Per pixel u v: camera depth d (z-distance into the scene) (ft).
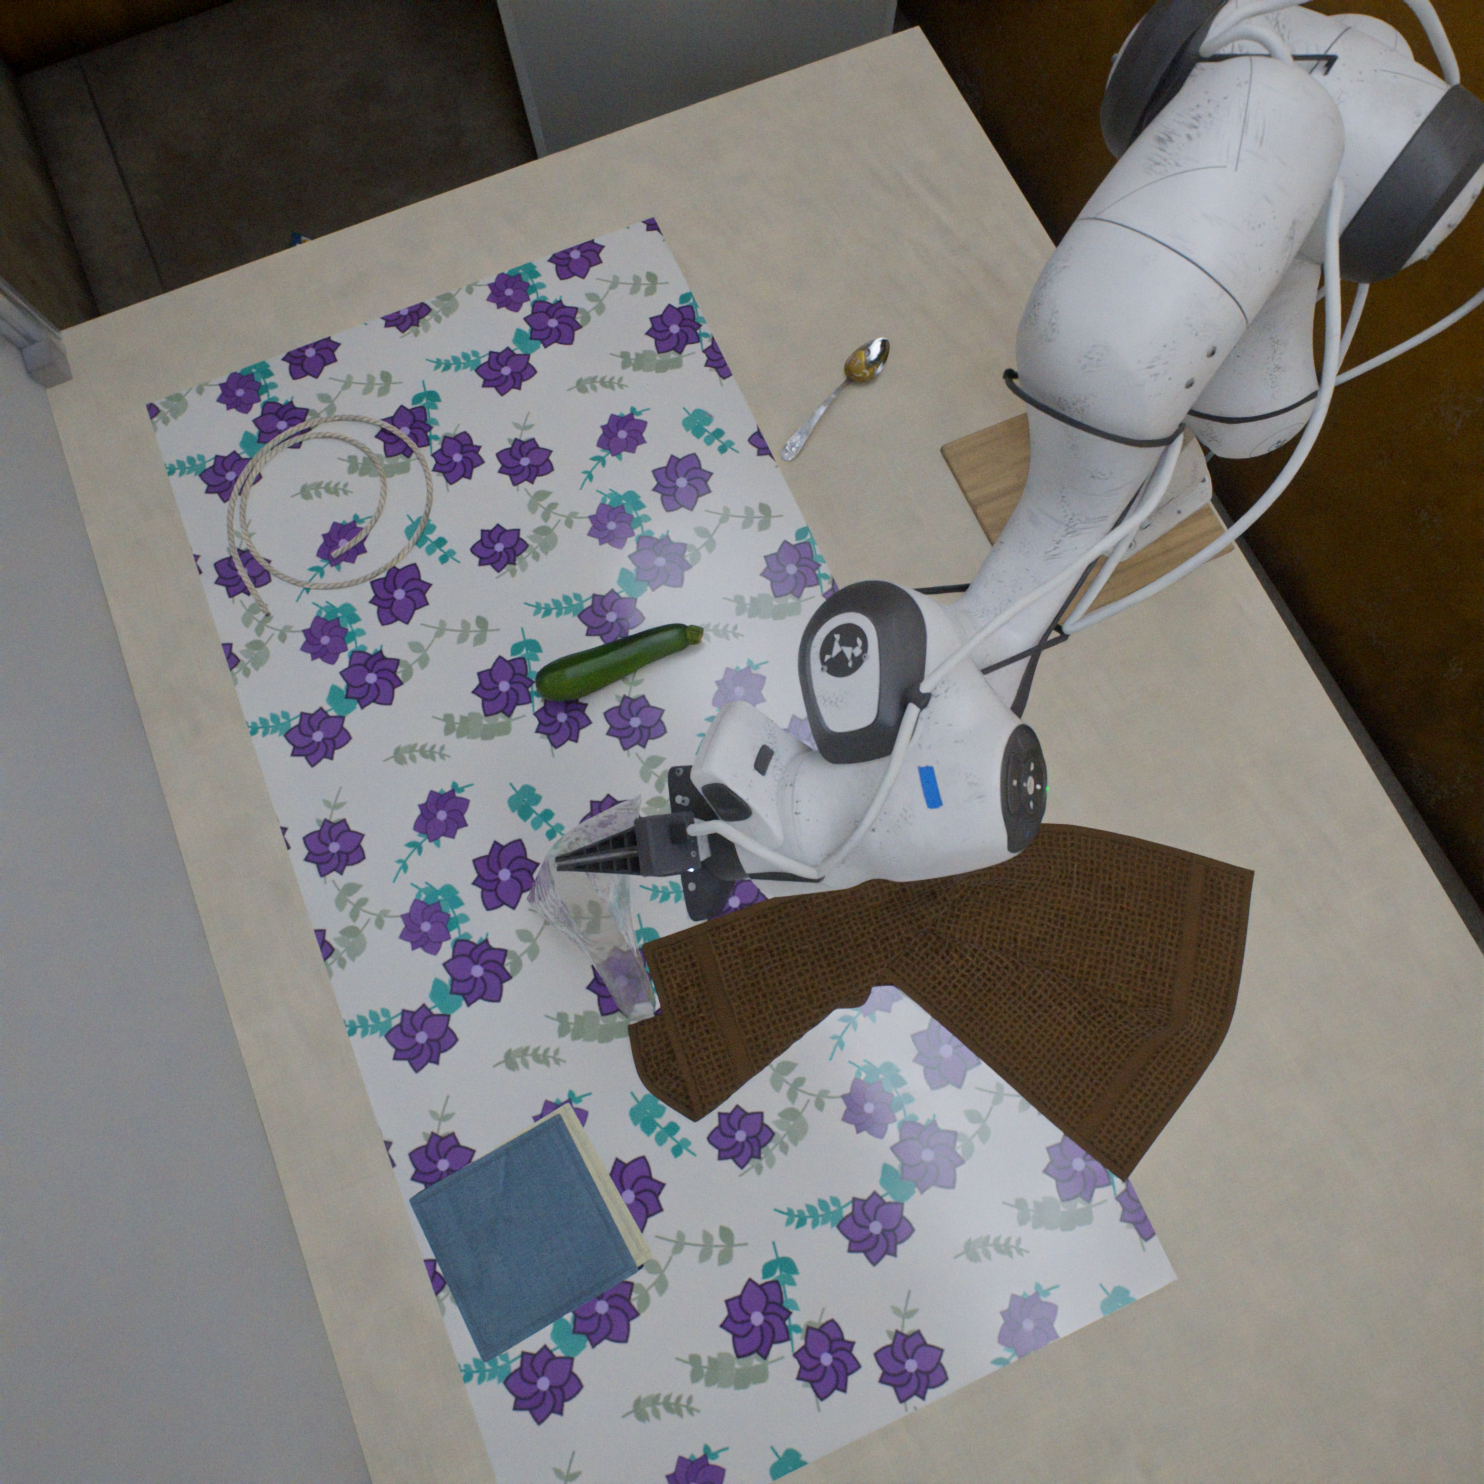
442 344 4.213
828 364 4.183
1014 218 4.362
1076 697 3.819
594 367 4.181
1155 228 1.590
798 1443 3.195
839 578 3.944
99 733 3.476
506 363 4.188
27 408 3.949
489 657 3.866
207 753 3.779
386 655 3.869
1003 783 1.705
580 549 3.976
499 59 7.601
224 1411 2.661
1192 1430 3.202
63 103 7.517
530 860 3.670
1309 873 3.648
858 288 4.275
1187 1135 3.426
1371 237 1.780
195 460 4.083
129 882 3.275
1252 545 6.552
